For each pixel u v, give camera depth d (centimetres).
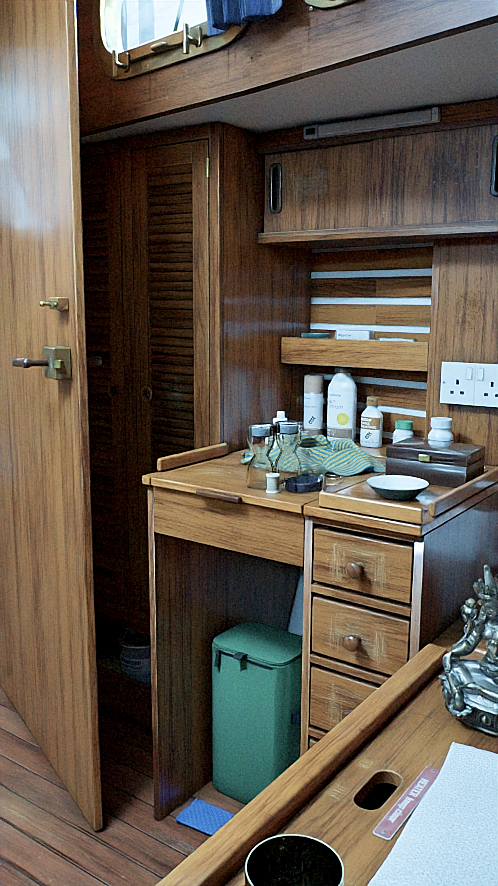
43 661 179.9
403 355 169.7
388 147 154.8
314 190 167.6
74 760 166.6
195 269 169.5
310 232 167.4
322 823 81.5
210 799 171.7
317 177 166.7
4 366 184.6
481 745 96.0
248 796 168.6
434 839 78.5
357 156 160.6
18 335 172.2
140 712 201.4
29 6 146.0
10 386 181.7
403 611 122.3
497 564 151.4
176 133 167.1
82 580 150.8
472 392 159.0
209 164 163.2
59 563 162.3
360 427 191.7
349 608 128.1
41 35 141.9
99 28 155.8
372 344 173.7
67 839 158.5
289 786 84.2
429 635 125.0
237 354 174.5
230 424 175.2
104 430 194.7
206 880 70.9
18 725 201.3
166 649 159.6
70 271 140.4
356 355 176.4
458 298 160.6
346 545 126.7
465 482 140.1
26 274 163.0
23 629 192.6
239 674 165.0
